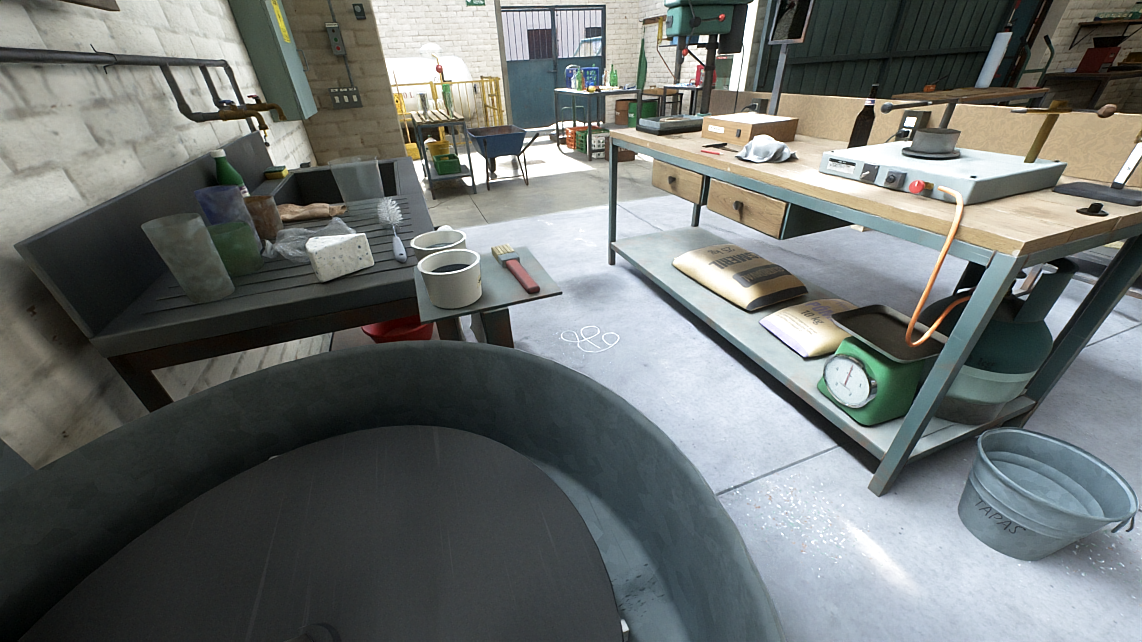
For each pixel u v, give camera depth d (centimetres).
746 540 122.5
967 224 95.6
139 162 98.6
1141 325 202.5
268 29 195.9
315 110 250.6
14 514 39.4
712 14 204.8
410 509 42.6
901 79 420.0
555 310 240.4
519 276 68.6
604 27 825.9
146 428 46.8
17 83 71.6
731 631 32.6
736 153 173.5
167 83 119.4
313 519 42.1
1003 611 104.4
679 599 43.5
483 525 40.7
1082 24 482.7
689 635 42.1
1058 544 106.5
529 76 823.5
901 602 107.1
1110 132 114.7
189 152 123.1
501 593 35.4
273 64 202.5
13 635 39.7
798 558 117.5
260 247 95.7
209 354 73.9
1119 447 143.9
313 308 76.3
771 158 156.3
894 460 124.0
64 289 63.1
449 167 453.5
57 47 82.1
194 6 151.6
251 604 35.6
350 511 42.7
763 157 156.9
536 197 442.5
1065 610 104.0
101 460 44.3
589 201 421.1
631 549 50.6
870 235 313.0
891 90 422.4
